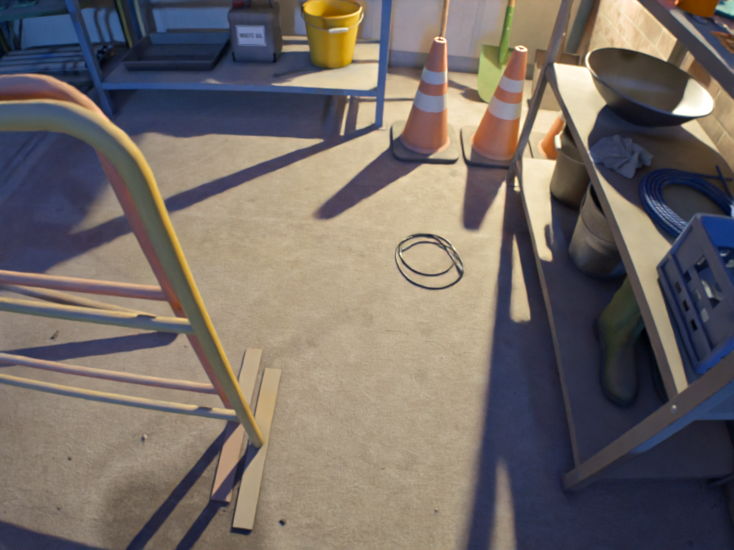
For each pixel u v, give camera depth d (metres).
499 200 1.850
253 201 1.795
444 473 1.153
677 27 0.764
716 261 0.713
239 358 1.351
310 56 2.147
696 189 1.100
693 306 0.769
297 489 1.115
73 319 0.723
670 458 1.058
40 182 1.848
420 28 2.388
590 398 1.171
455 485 1.133
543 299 1.531
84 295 1.472
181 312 0.783
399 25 2.385
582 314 1.350
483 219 1.774
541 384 1.326
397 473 1.151
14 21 2.321
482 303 1.513
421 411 1.265
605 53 1.364
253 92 2.343
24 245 1.608
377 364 1.356
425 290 1.540
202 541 1.018
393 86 2.423
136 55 2.171
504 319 1.474
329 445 1.194
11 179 1.861
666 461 1.053
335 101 2.300
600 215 1.261
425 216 1.772
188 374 1.308
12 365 1.284
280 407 1.258
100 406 1.225
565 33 2.144
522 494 1.118
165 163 1.940
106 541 0.995
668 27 0.794
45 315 0.723
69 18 2.396
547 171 1.800
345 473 1.147
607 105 1.350
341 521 1.069
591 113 1.309
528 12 2.257
